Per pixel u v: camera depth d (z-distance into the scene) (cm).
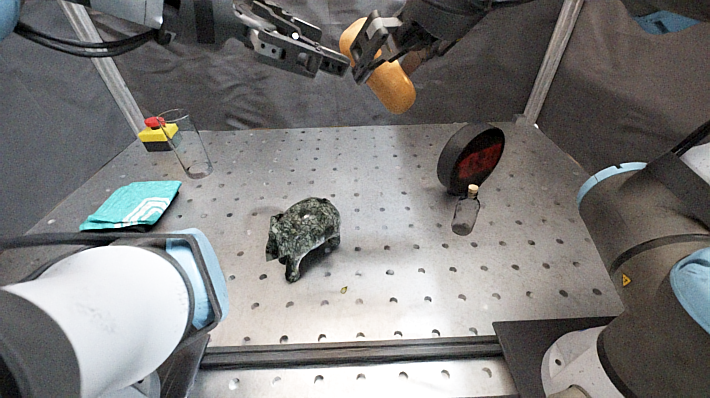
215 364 34.7
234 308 41.9
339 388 33.8
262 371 35.4
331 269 46.9
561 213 56.0
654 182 25.7
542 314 40.3
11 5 12.2
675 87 47.2
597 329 28.9
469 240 51.1
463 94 82.0
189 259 21.7
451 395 33.0
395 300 43.3
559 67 74.7
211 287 22.1
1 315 7.7
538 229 52.9
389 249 51.0
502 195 60.6
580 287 43.4
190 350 34.9
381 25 26.4
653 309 21.1
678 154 24.4
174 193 59.8
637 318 22.4
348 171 68.5
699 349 18.1
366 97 81.4
